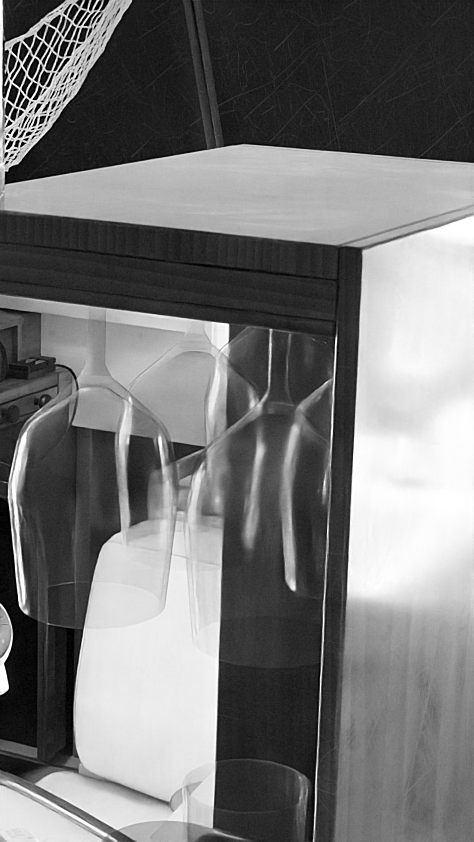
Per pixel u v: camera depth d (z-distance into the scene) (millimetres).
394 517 817
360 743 817
